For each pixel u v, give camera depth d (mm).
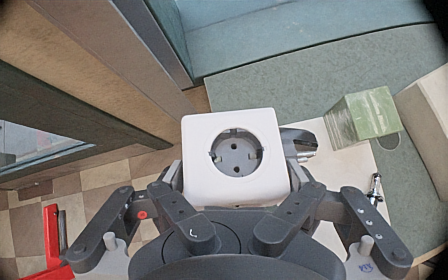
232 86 492
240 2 526
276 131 164
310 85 462
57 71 366
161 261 80
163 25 321
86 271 81
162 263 80
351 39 462
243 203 154
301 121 453
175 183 148
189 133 166
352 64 453
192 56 523
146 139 852
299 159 201
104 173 1119
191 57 523
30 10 236
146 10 273
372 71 443
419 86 332
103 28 190
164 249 86
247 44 503
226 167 173
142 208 129
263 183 151
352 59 455
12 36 262
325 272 71
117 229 106
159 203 108
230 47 509
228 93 491
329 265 74
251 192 150
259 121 167
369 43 454
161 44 345
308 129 448
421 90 331
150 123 729
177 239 91
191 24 539
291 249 83
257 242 79
